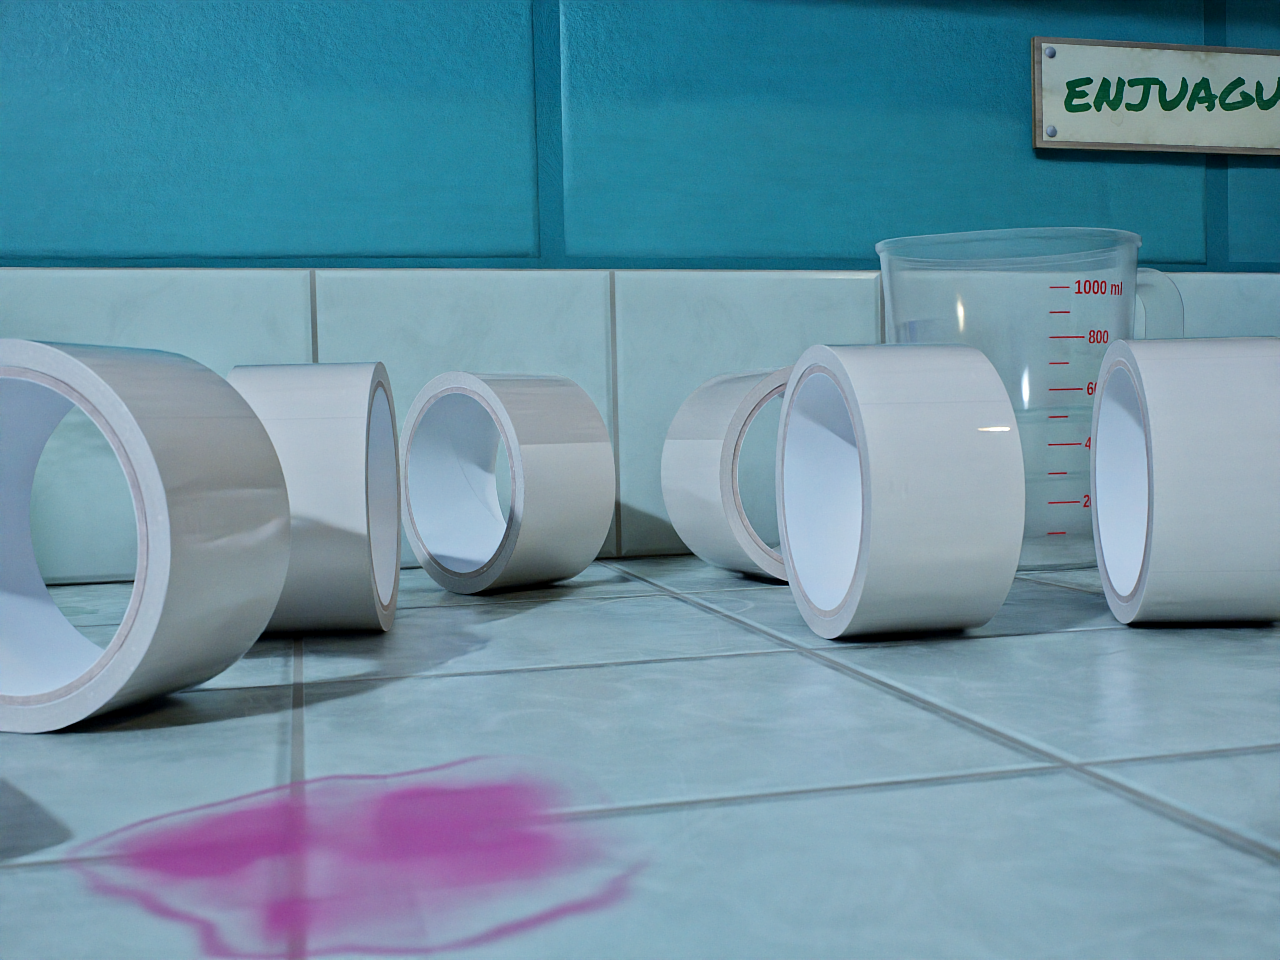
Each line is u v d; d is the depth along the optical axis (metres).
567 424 0.567
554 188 0.711
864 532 0.401
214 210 0.669
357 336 0.677
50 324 0.642
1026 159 0.776
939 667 0.385
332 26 0.679
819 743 0.298
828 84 0.745
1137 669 0.374
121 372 0.324
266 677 0.394
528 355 0.698
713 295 0.721
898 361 0.419
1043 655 0.399
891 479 0.396
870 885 0.207
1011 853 0.220
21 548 0.379
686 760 0.286
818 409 0.468
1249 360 0.423
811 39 0.742
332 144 0.681
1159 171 0.798
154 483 0.311
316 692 0.370
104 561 0.651
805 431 0.474
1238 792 0.252
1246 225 0.814
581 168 0.713
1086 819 0.238
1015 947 0.181
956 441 0.403
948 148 0.764
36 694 0.325
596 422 0.578
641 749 0.297
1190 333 0.793
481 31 0.698
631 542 0.715
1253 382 0.416
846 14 0.747
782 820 0.242
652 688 0.364
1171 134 0.788
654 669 0.392
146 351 0.352
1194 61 0.791
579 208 0.713
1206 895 0.199
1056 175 0.781
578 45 0.711
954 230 0.766
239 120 0.670
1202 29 0.802
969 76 0.766
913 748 0.292
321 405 0.443
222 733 0.322
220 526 0.327
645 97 0.720
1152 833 0.229
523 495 0.545
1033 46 0.767
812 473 0.480
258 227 0.674
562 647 0.435
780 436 0.479
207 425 0.335
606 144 0.716
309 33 0.677
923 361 0.421
